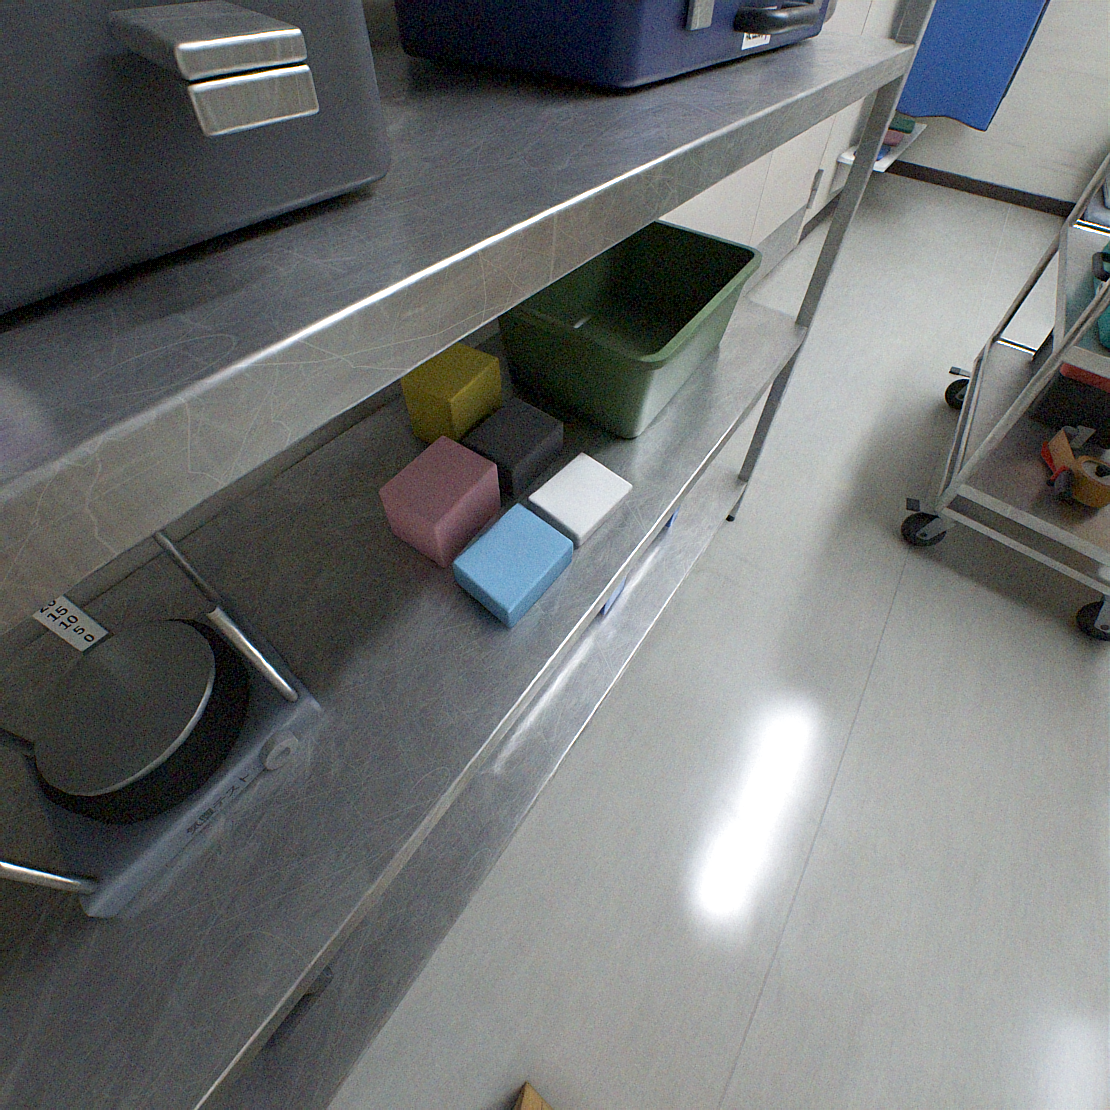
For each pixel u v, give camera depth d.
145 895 0.359
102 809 0.333
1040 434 1.196
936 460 1.460
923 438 1.524
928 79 2.084
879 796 0.883
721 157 0.302
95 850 0.351
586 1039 0.681
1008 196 2.993
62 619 0.371
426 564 0.557
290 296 0.150
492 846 0.711
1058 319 0.916
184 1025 0.315
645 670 1.035
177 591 0.529
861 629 1.099
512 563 0.516
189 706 0.367
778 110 0.342
